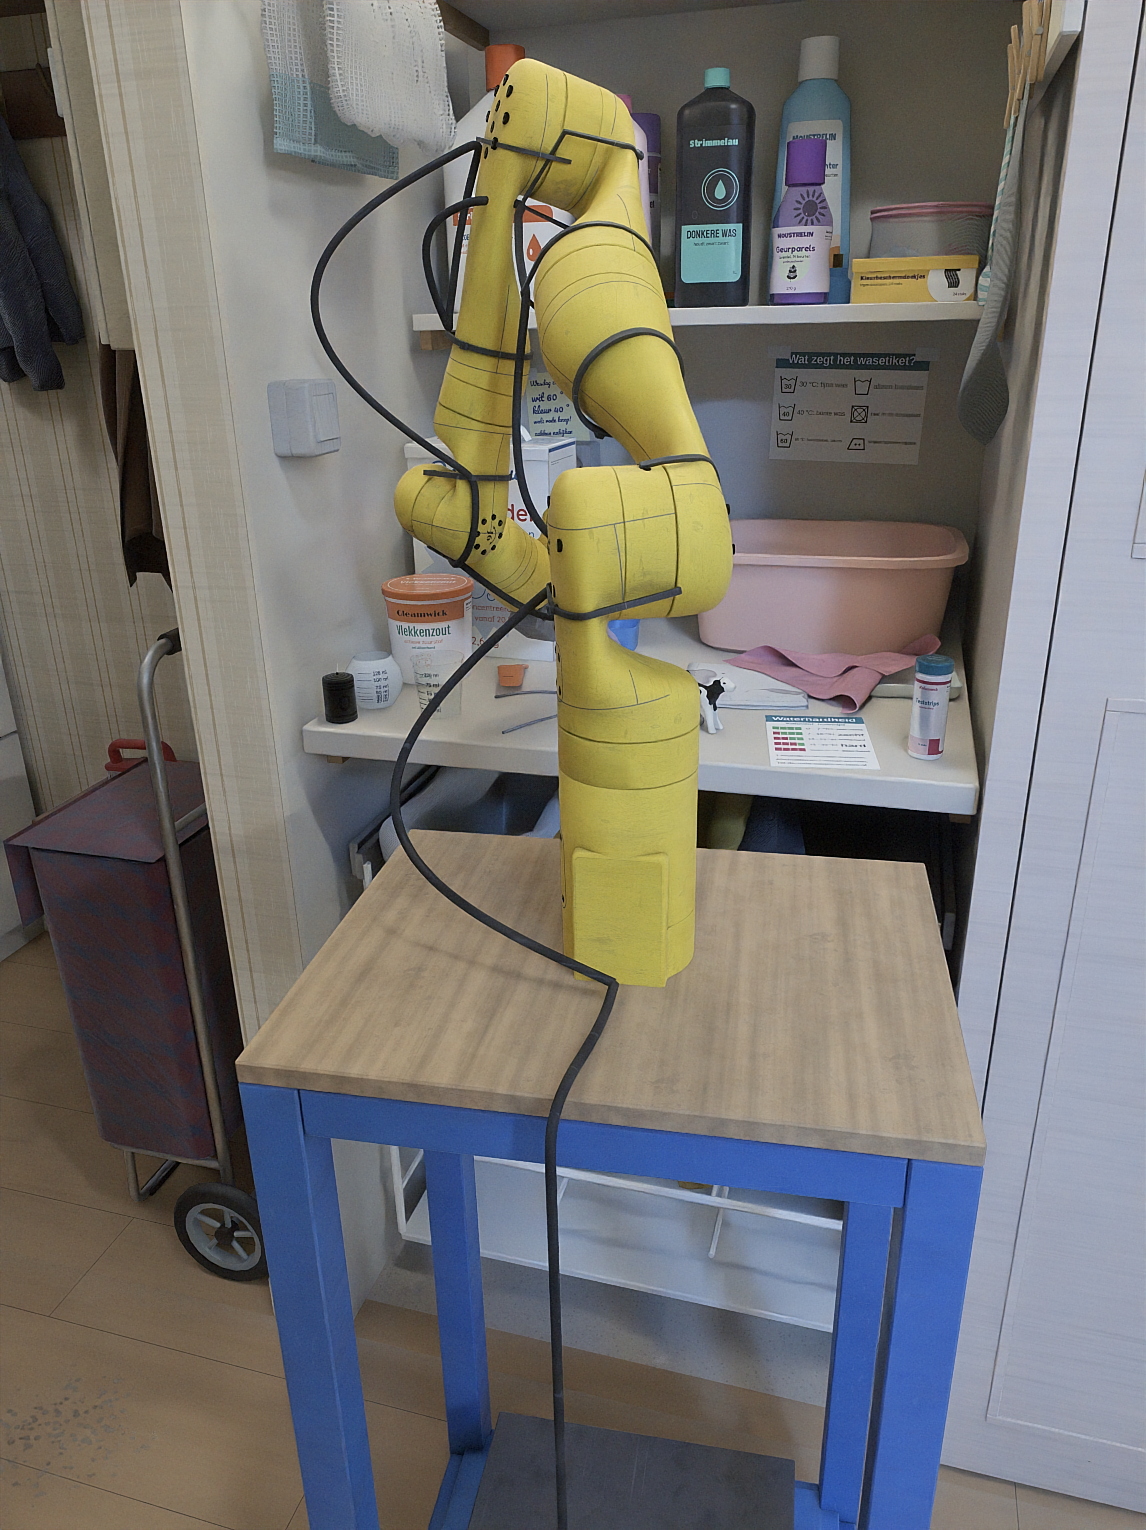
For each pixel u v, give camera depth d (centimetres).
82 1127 193.2
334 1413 77.3
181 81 98.2
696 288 135.2
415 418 148.7
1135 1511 128.0
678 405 68.8
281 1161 69.3
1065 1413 124.5
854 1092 63.2
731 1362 147.2
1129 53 79.0
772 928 80.2
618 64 150.1
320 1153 71.2
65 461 214.6
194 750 231.3
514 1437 110.7
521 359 81.9
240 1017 137.9
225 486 111.6
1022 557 93.2
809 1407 141.0
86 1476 134.4
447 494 98.0
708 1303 144.8
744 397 161.1
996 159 142.0
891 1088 63.5
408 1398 143.3
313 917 133.3
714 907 83.3
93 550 220.2
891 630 137.8
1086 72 80.1
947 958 139.7
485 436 95.5
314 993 73.7
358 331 131.5
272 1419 140.9
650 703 66.8
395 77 109.6
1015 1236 117.8
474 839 95.0
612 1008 71.4
